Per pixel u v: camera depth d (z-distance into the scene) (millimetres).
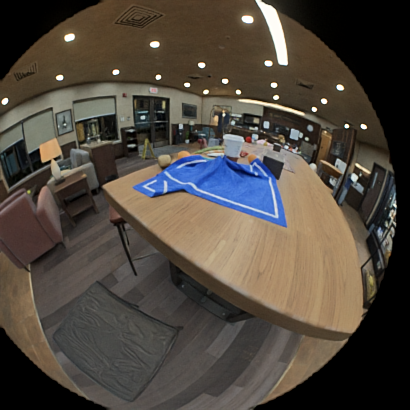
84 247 1152
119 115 3244
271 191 333
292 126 3465
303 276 121
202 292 664
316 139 2888
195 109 5610
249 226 222
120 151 3895
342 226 182
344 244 133
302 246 167
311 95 1331
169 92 4079
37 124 1472
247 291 126
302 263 140
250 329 555
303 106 2402
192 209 264
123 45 867
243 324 604
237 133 3597
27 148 1506
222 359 394
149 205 274
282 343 350
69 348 106
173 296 845
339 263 105
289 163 687
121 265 1044
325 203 288
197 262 168
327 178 2029
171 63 1891
